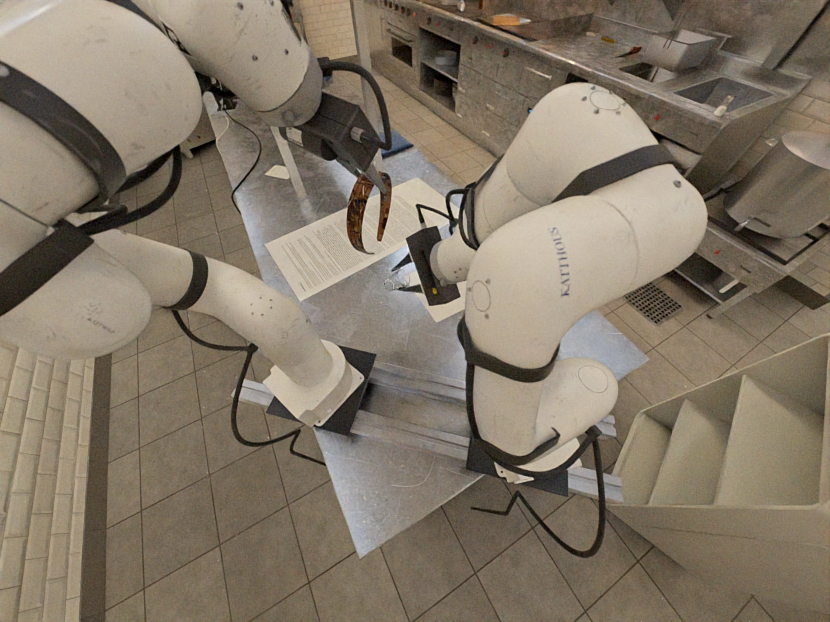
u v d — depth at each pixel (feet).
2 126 0.437
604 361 2.192
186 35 0.630
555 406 0.957
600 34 6.887
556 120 0.661
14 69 0.431
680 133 4.893
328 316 2.464
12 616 2.795
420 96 11.529
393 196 3.383
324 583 3.692
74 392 4.529
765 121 5.092
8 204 0.482
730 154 5.439
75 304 0.602
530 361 0.600
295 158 3.901
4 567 2.906
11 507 3.181
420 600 3.588
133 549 3.902
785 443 2.757
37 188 0.491
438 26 8.779
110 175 0.554
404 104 11.654
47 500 3.540
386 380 2.002
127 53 0.508
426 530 3.986
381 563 3.796
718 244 5.125
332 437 1.926
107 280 0.645
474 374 0.790
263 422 4.830
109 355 5.510
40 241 0.539
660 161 0.592
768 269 4.674
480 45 7.736
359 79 13.273
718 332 5.621
